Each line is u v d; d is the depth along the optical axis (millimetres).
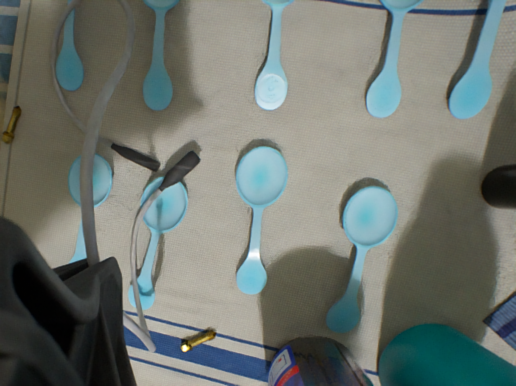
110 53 316
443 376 232
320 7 283
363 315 311
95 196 332
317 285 314
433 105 279
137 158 315
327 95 292
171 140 318
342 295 312
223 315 332
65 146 334
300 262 314
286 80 287
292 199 308
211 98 307
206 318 335
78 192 332
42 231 350
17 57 329
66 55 311
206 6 297
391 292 305
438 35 272
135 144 323
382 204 292
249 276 316
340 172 298
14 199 350
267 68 286
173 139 317
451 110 273
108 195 334
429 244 294
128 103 319
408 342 285
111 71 318
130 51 210
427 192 289
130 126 322
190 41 303
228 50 300
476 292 293
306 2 284
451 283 295
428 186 288
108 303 134
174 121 315
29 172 343
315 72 291
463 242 289
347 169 297
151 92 308
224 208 318
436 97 278
